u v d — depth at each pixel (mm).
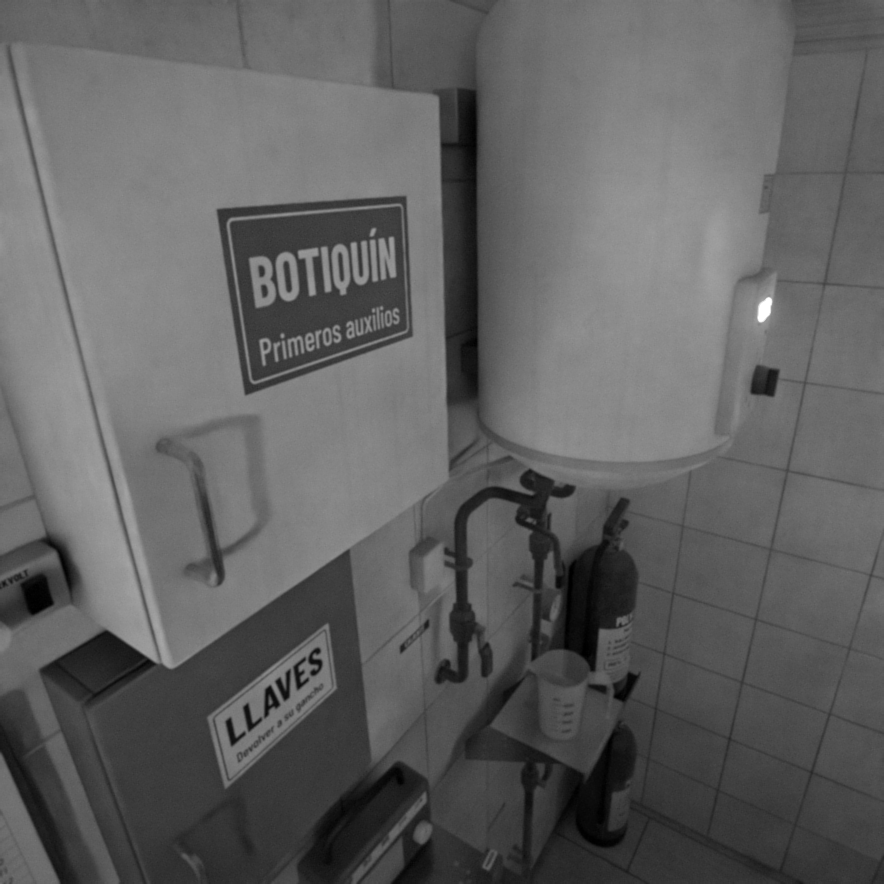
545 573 1369
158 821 514
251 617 558
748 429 1382
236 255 397
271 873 777
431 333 592
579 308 661
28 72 283
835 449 1295
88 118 308
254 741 592
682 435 709
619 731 1714
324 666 659
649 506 1582
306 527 502
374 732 914
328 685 672
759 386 728
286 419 461
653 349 662
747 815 1729
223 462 422
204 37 491
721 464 1442
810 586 1419
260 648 575
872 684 1412
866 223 1136
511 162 657
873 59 1051
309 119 423
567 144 608
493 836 1439
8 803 466
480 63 678
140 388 361
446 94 726
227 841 588
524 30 599
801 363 1277
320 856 775
